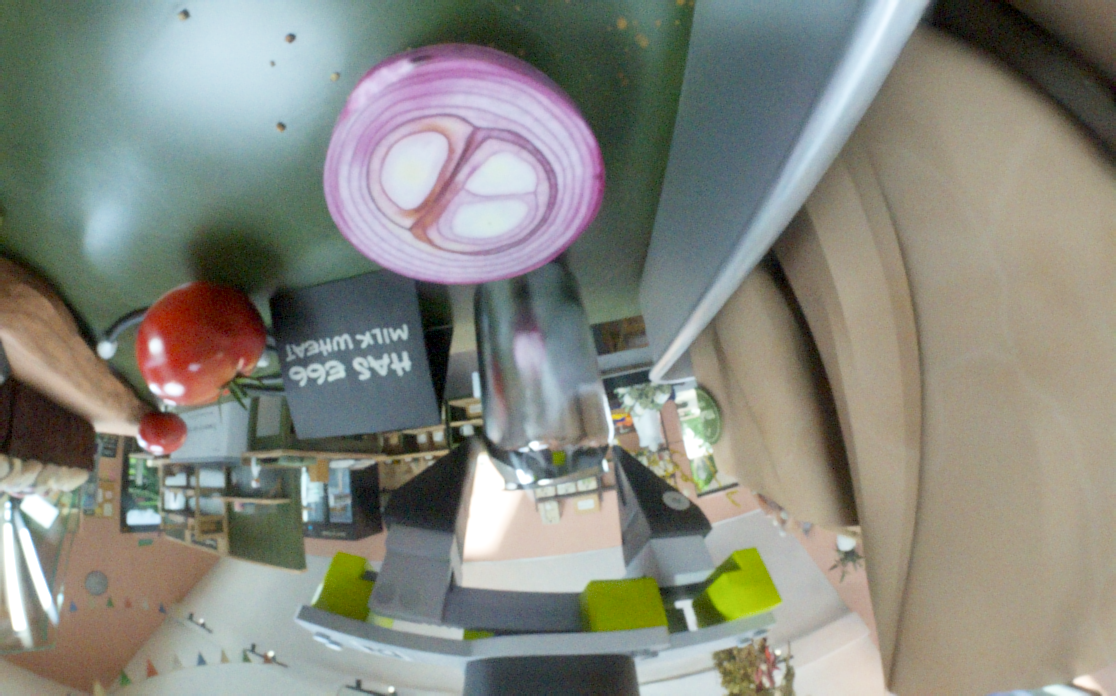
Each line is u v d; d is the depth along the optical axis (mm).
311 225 103
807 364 94
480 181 68
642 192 124
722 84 54
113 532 1935
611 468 4138
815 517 81
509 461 123
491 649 59
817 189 54
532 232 89
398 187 64
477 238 88
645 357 1253
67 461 96
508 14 54
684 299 117
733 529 3497
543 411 122
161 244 76
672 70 72
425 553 81
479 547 3974
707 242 86
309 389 144
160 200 61
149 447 201
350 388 147
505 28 58
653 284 158
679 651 70
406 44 56
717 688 1755
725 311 122
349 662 2401
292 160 75
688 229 98
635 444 4202
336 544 4163
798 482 88
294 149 72
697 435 11739
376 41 53
